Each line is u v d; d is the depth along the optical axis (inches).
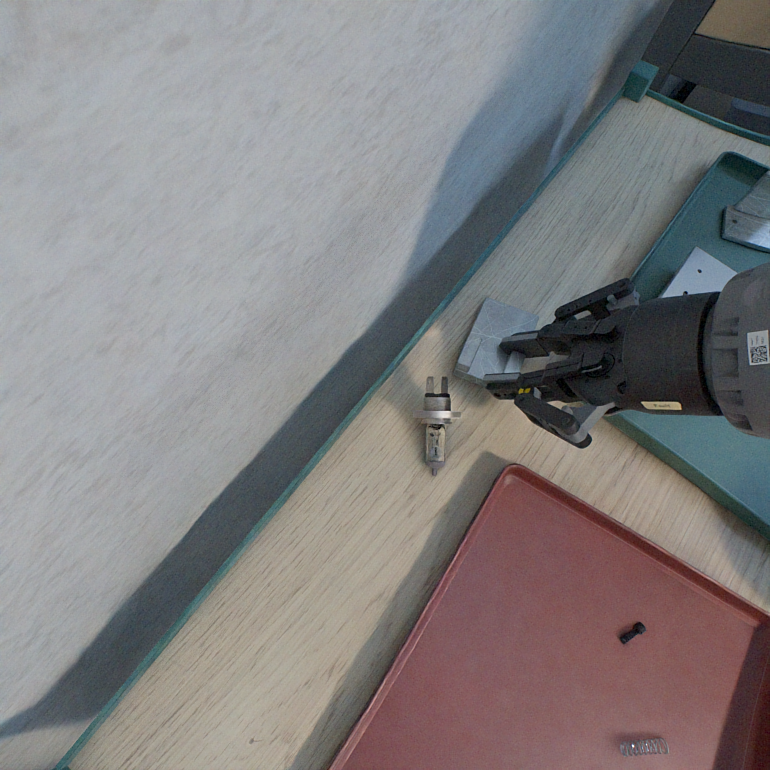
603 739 13.93
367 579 15.64
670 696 14.32
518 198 29.17
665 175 21.84
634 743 13.88
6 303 7.12
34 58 5.61
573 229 20.59
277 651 14.91
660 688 14.40
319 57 9.37
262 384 15.67
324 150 11.33
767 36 23.76
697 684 14.43
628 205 21.12
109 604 15.85
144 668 14.40
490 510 16.31
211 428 14.62
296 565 15.78
